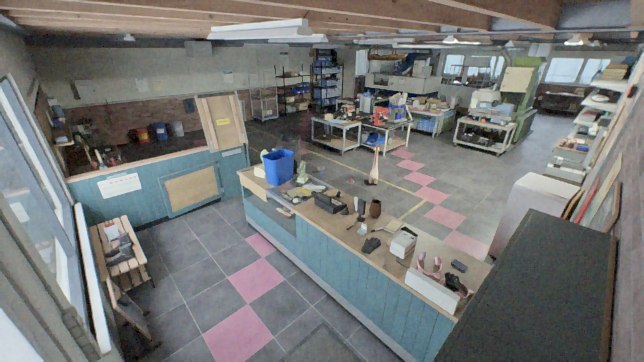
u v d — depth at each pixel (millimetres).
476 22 2735
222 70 8778
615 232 1039
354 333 2582
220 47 8461
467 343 614
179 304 2857
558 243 930
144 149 7073
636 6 1233
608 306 705
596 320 668
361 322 2637
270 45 8196
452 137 8203
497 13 1526
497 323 659
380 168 6080
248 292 3002
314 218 2693
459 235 3937
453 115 8521
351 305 2619
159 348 2441
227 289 3037
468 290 1875
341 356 2384
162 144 7438
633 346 522
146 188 3831
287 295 2970
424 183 5428
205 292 2998
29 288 1003
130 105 7263
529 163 6405
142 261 2814
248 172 3656
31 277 1107
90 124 5995
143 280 2939
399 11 1832
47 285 1185
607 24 2390
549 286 762
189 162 4133
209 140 4239
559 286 763
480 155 6855
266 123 9523
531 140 7993
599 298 727
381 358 2377
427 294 1836
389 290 2161
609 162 2257
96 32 4642
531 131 8832
